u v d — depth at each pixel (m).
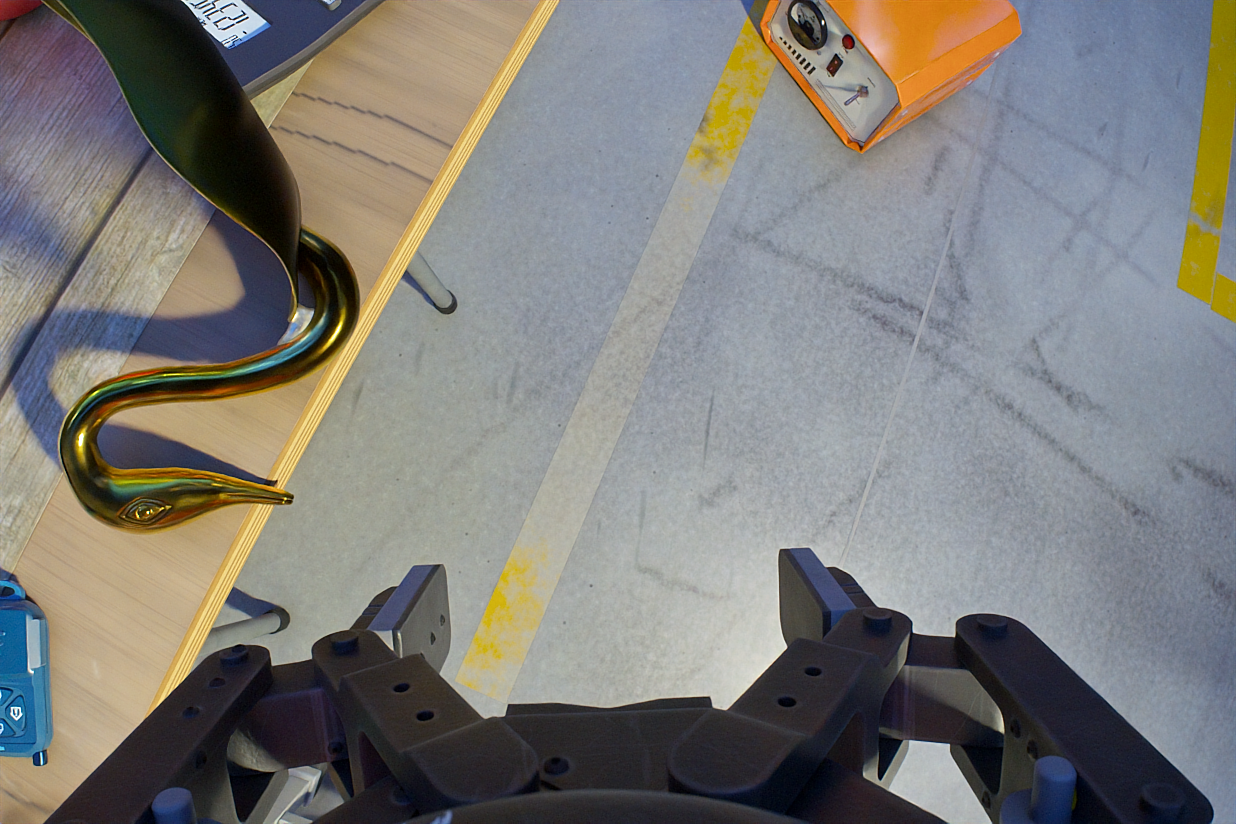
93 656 0.268
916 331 1.093
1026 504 1.048
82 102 0.316
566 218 1.094
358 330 0.307
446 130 0.324
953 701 0.114
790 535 1.017
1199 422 1.095
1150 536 1.050
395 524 0.985
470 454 1.011
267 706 0.116
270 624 0.882
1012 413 1.076
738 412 1.049
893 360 1.081
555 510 1.002
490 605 0.970
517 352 1.046
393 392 1.022
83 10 0.218
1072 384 1.093
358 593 0.963
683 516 1.013
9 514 0.276
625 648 0.971
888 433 1.057
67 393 0.288
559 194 1.102
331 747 0.119
